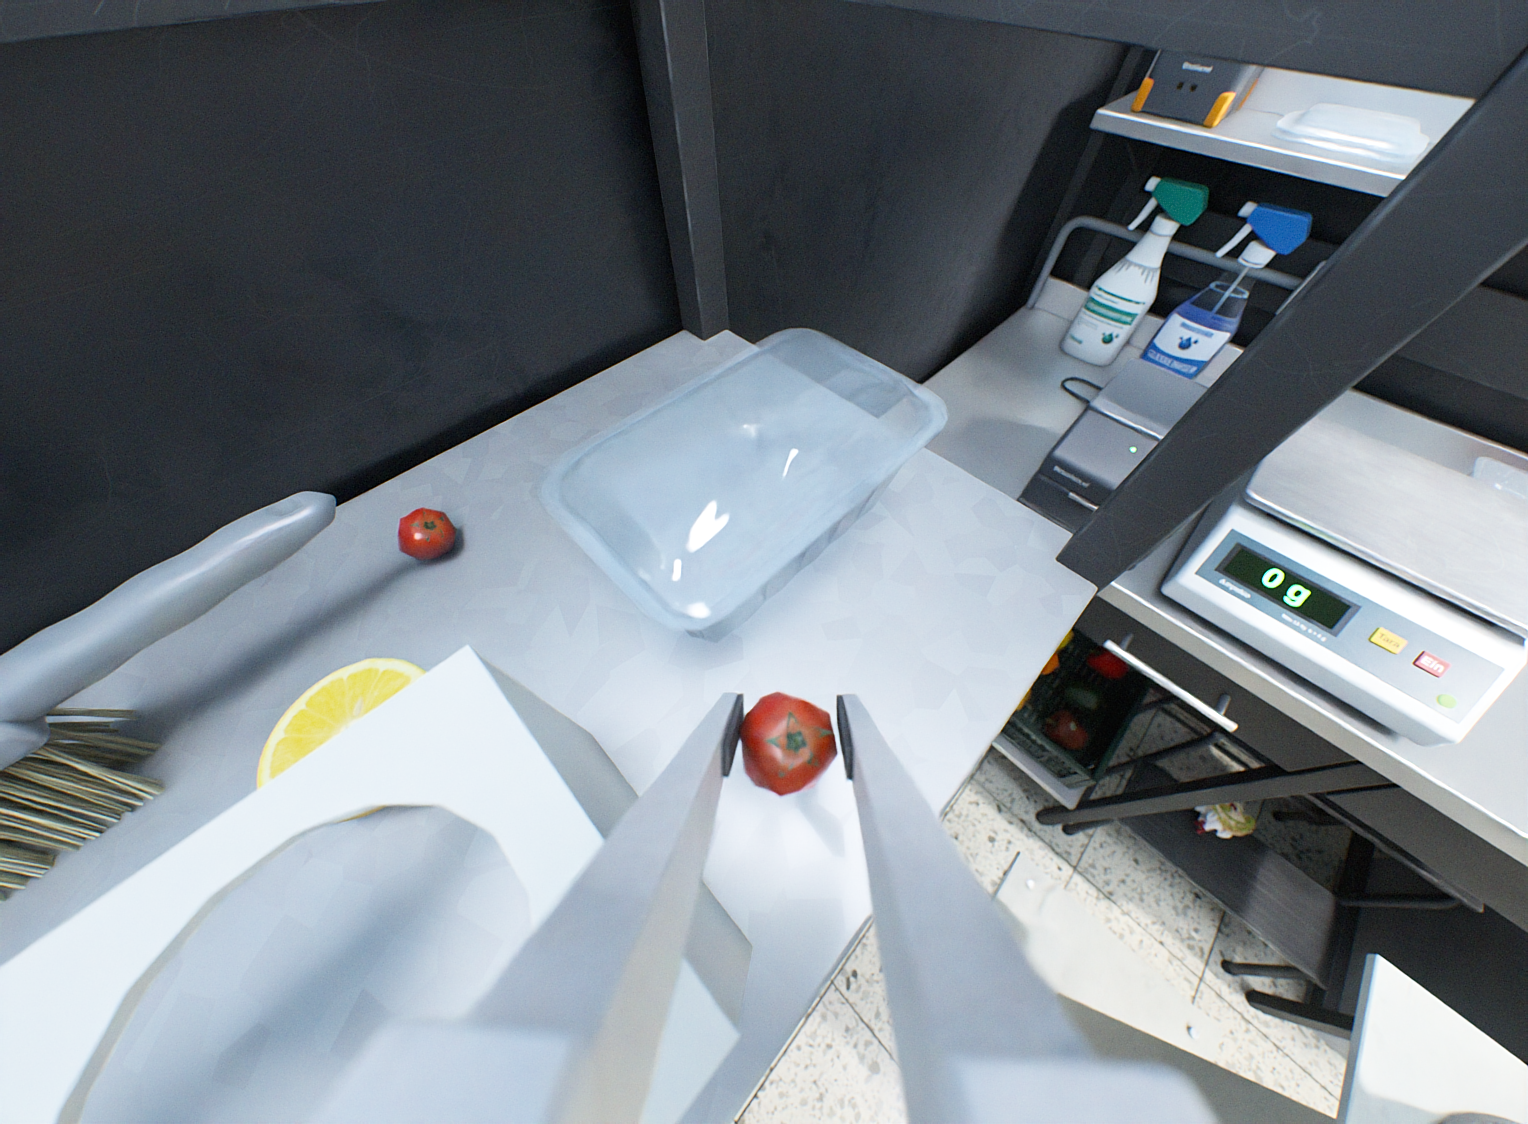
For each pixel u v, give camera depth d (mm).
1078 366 880
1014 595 265
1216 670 617
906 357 805
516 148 268
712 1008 90
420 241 262
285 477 282
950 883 66
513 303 315
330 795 110
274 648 245
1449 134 122
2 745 166
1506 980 802
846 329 621
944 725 225
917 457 325
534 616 256
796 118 384
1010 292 980
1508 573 492
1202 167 743
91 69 169
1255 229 653
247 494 274
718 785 113
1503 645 471
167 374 225
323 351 260
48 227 181
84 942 95
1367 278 137
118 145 182
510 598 262
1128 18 148
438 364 304
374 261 253
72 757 185
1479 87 116
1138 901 1148
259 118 201
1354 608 510
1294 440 604
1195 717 1389
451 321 295
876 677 238
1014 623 255
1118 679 1244
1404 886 1029
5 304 184
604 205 319
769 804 205
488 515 295
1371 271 136
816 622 255
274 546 200
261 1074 159
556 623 254
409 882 189
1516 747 503
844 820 202
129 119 180
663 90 276
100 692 232
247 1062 161
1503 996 792
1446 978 869
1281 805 1267
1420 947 933
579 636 249
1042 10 159
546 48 252
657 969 65
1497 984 808
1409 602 498
